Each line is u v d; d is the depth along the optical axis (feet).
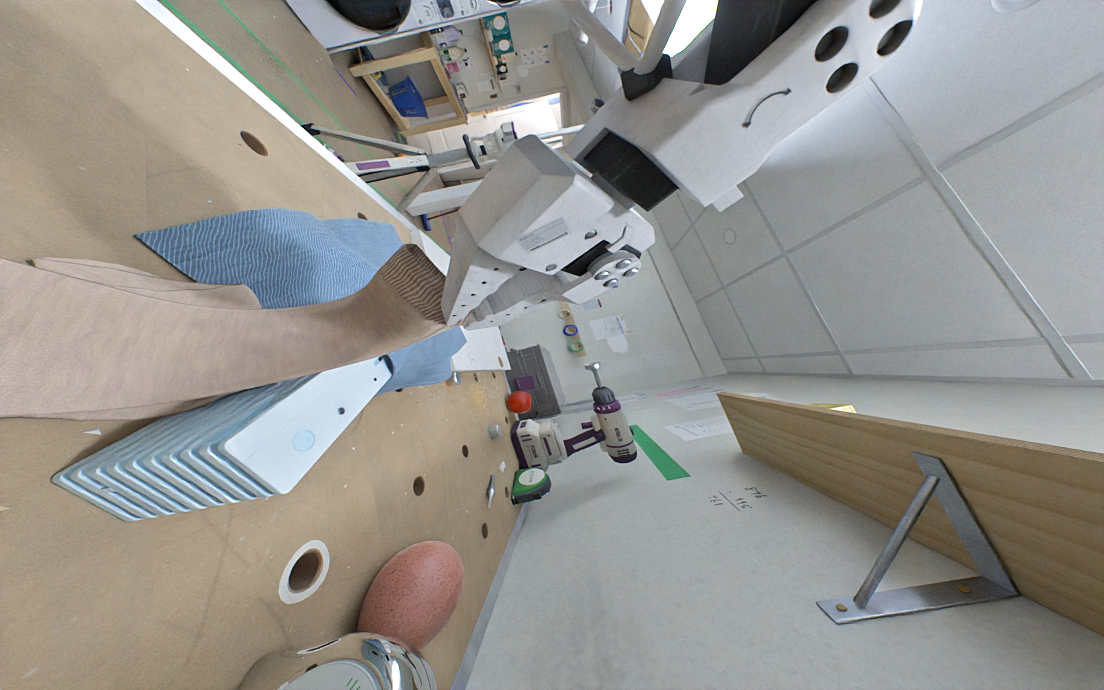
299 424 0.432
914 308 3.264
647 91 0.303
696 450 2.550
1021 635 0.763
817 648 0.824
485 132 16.384
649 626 0.987
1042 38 2.016
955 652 0.754
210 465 0.354
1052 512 0.738
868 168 3.239
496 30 9.909
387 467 0.876
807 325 4.764
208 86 0.726
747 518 1.468
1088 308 2.198
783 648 0.840
